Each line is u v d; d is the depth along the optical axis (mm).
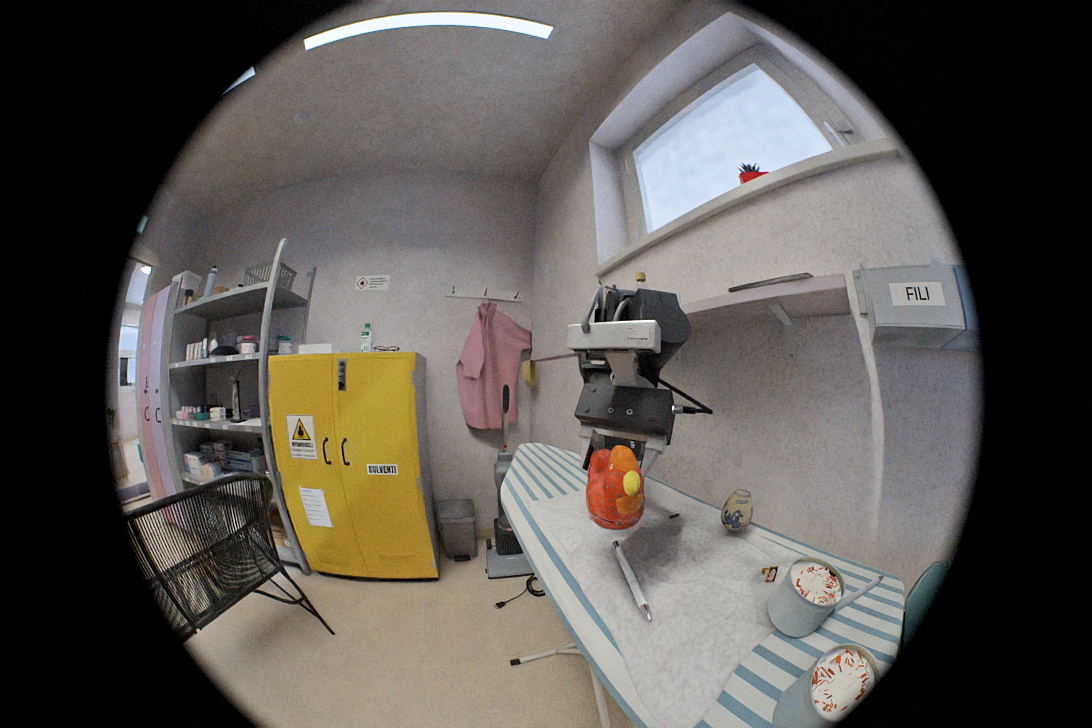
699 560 240
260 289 656
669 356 243
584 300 960
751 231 311
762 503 322
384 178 1105
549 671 579
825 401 226
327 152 679
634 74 388
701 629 135
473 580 1124
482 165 1271
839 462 192
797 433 275
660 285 579
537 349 1495
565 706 405
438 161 1153
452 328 1425
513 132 974
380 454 928
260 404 671
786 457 291
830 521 184
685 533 308
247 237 686
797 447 272
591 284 905
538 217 1489
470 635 740
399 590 923
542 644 726
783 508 278
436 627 747
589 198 866
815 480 230
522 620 868
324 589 714
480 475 1549
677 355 538
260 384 667
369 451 908
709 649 108
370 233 1151
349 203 1043
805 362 260
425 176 1218
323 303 1093
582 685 502
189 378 480
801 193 179
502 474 1257
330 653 375
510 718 344
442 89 549
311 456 794
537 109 788
